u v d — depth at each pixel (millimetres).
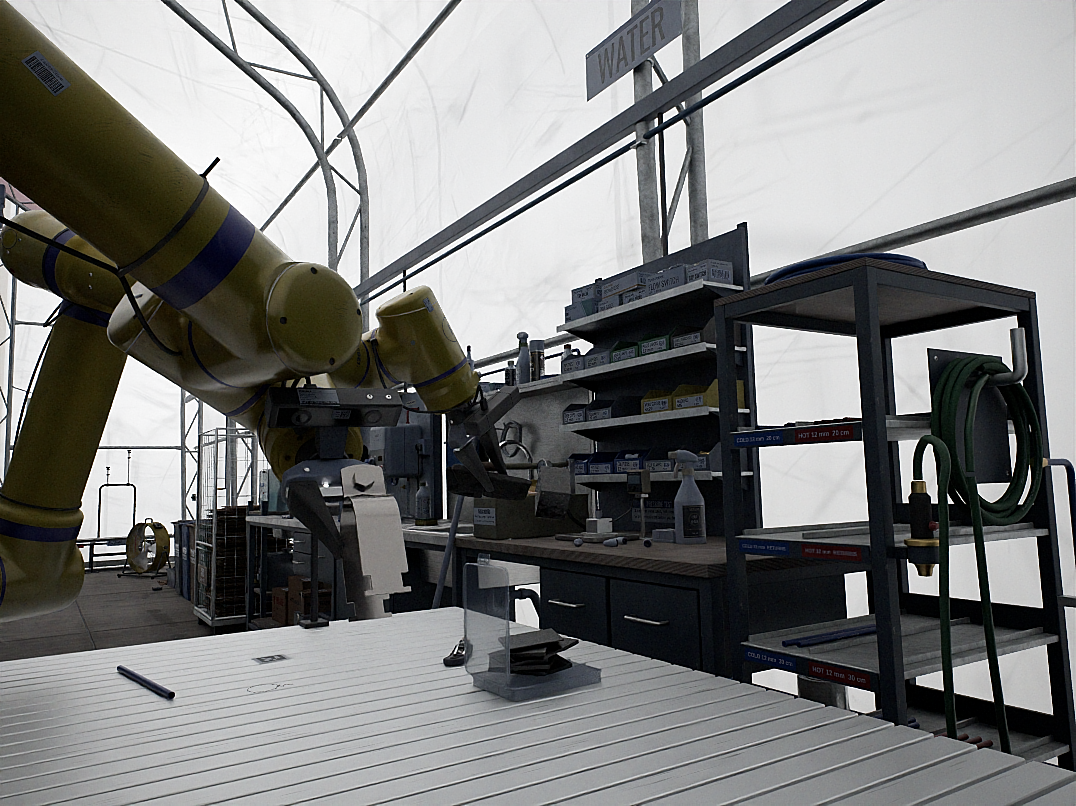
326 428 751
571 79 3949
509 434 3615
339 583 3763
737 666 1652
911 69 2390
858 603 2480
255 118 7368
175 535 8534
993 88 2184
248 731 1149
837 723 1119
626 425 2817
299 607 4666
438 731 1124
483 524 2609
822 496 2603
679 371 2663
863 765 956
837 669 1443
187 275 625
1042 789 879
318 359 682
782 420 2754
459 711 1219
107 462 11802
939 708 1870
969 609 1817
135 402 12079
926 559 1333
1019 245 2111
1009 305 1685
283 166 7695
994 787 884
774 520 2768
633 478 2438
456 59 4977
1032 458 1615
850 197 2552
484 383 3717
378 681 1425
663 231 2841
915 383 2342
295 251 8188
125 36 7246
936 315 1899
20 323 11341
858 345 1432
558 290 3985
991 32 2193
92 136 562
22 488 1436
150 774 988
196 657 1668
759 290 1634
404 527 3525
